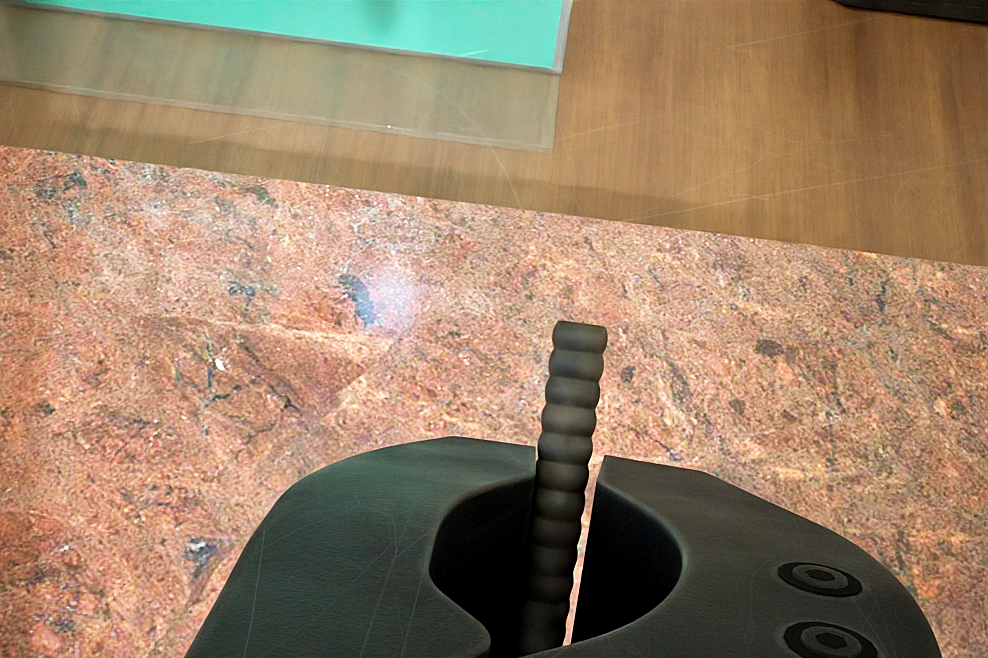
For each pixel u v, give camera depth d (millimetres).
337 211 536
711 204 558
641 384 503
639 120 582
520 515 177
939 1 624
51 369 485
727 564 149
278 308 508
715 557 150
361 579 134
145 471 465
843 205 564
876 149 584
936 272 545
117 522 454
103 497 459
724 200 560
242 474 468
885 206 566
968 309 535
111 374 486
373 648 123
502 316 514
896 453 495
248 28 586
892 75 610
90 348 491
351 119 568
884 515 480
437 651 123
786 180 569
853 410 504
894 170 578
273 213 533
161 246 519
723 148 577
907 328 528
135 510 457
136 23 588
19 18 584
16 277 506
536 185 556
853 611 142
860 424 501
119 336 495
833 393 508
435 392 493
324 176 549
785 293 532
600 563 177
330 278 518
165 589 442
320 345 500
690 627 134
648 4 623
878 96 602
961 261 553
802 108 594
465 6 568
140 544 450
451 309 514
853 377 512
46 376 483
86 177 535
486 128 571
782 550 156
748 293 531
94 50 577
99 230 521
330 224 532
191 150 551
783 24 623
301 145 557
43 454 466
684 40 612
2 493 456
